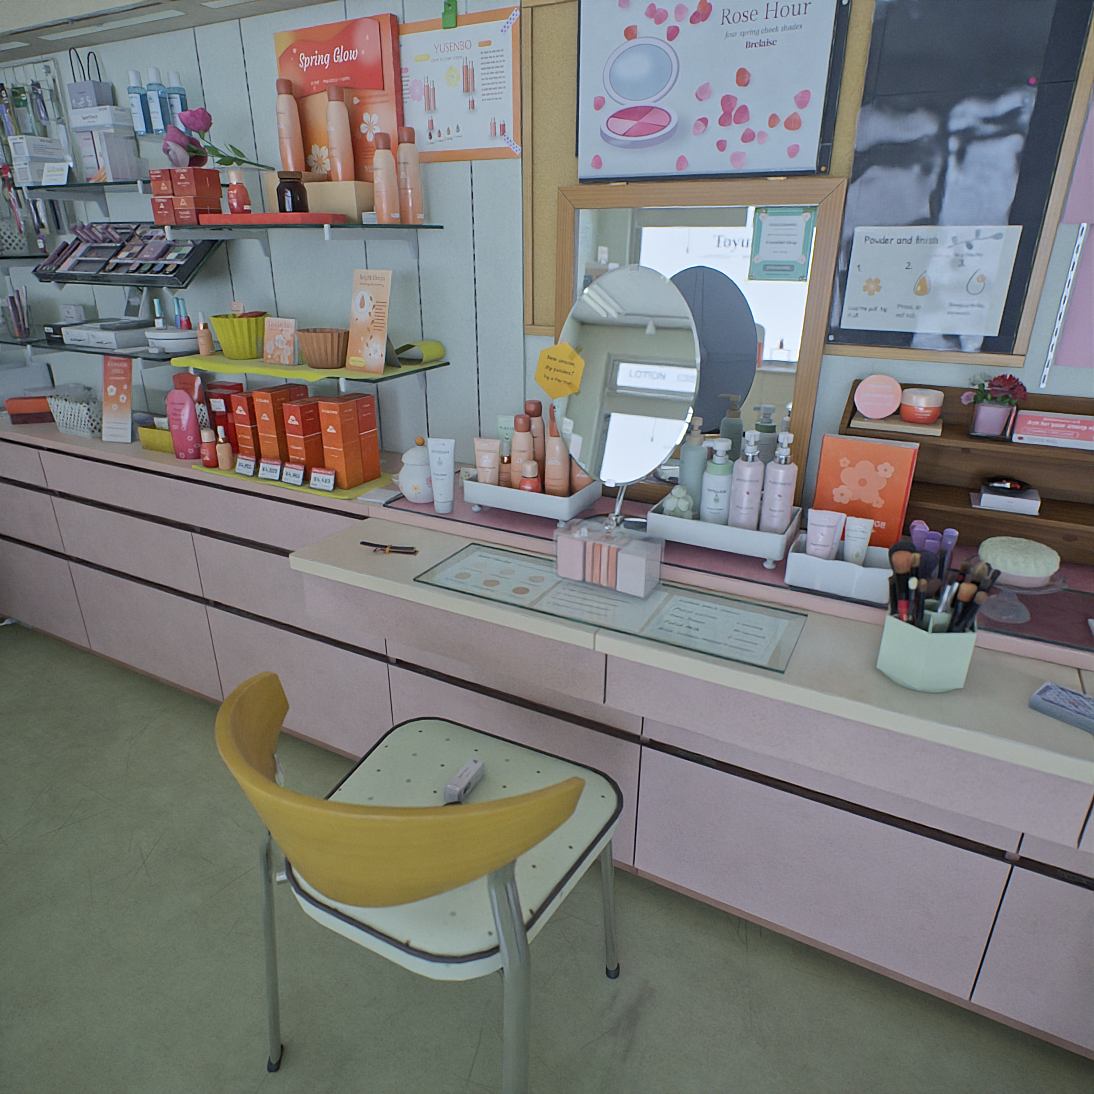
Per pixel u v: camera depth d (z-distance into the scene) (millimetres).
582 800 1177
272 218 1532
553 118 1462
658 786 1458
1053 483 1259
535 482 1422
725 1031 1286
